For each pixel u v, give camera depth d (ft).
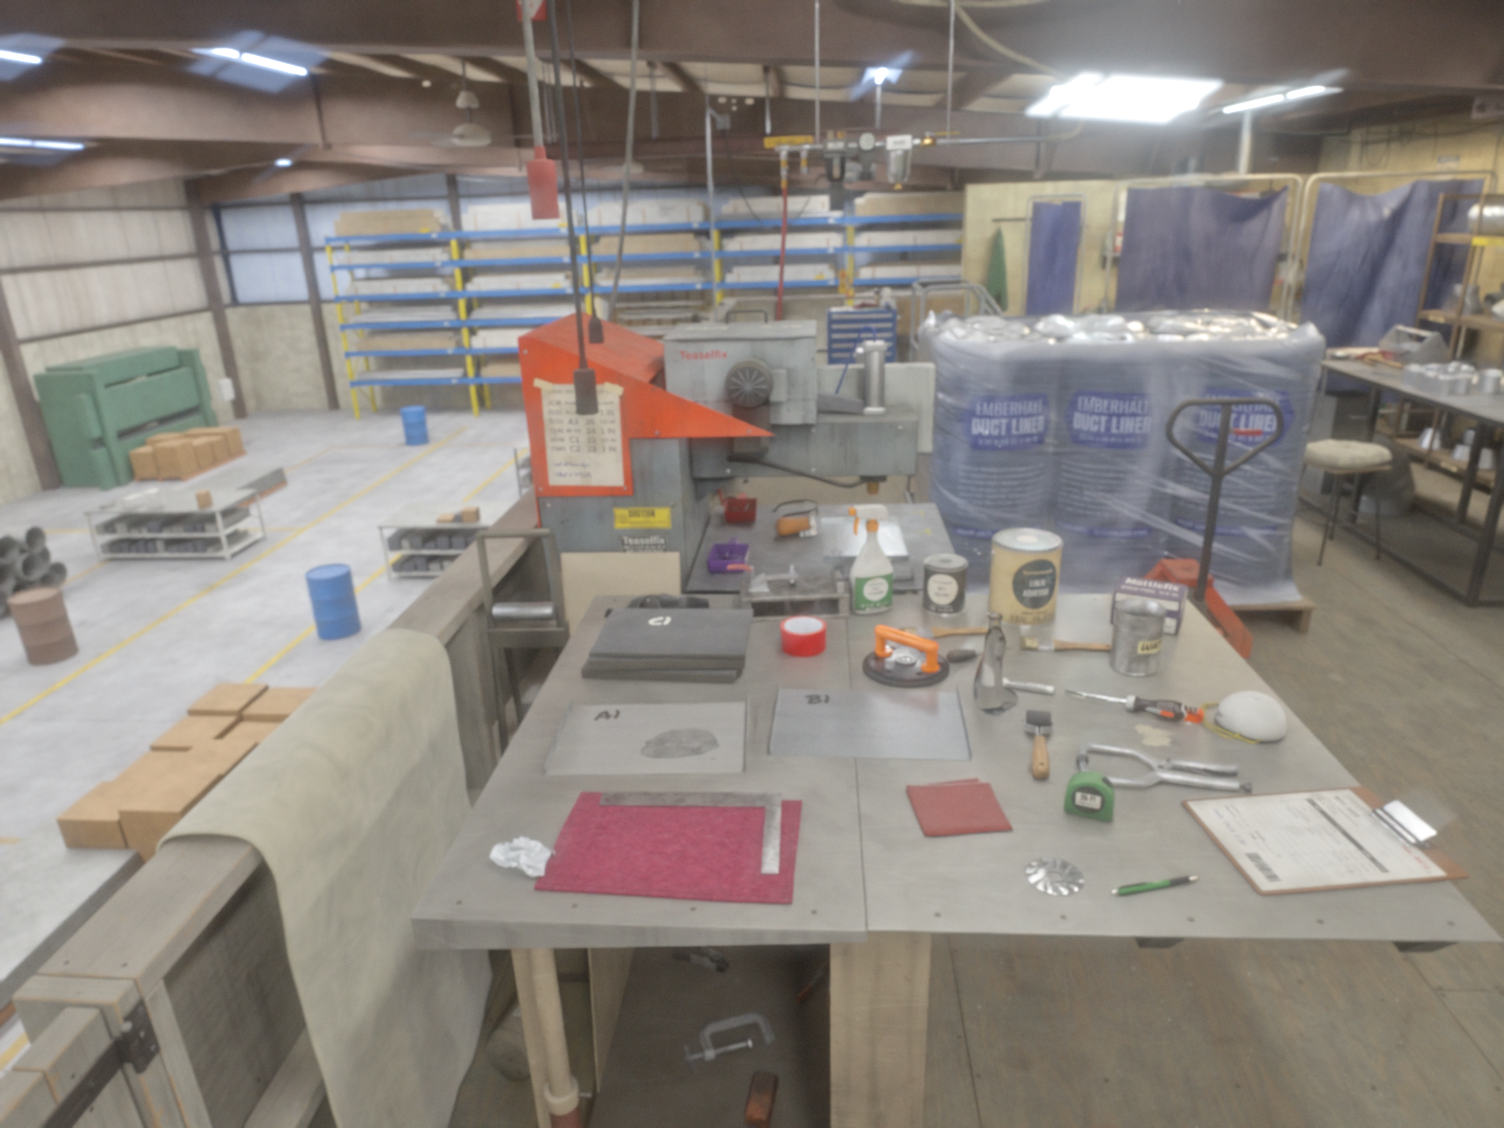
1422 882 4.364
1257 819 4.839
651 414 8.292
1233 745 5.524
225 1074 4.948
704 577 8.818
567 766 5.565
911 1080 5.014
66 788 30.306
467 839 4.940
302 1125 5.123
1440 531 18.280
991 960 8.334
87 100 34.396
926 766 5.440
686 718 6.047
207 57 31.025
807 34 10.760
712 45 10.873
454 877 4.656
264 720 30.811
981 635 7.057
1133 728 5.745
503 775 5.500
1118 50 10.575
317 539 53.725
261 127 34.291
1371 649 13.686
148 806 25.292
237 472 63.756
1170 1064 7.248
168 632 41.951
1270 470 13.564
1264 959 8.210
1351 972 8.027
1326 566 16.780
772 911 4.356
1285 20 10.343
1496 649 13.534
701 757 5.608
